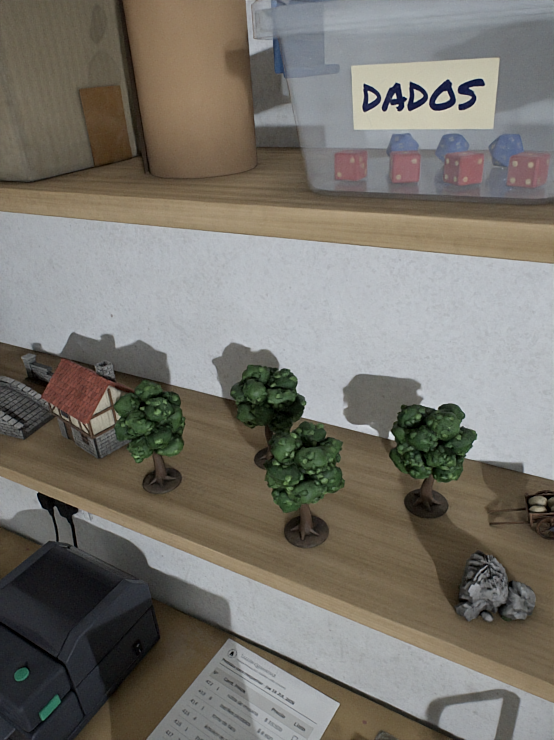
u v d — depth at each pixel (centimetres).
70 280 76.7
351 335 59.1
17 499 114.5
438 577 45.8
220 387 72.0
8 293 84.8
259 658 91.5
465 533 49.8
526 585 42.4
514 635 40.9
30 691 73.5
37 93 42.1
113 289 73.4
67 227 72.4
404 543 49.1
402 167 32.8
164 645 94.7
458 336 53.5
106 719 84.4
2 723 76.8
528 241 26.1
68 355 84.5
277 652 93.2
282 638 90.6
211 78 38.2
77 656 78.4
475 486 55.0
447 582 45.3
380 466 58.5
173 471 59.3
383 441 62.2
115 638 84.7
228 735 81.3
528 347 50.7
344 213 29.8
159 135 40.2
